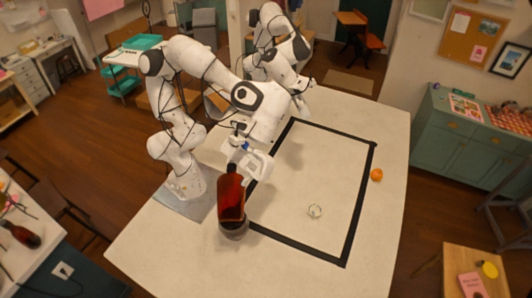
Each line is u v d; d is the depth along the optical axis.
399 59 2.050
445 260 1.172
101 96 3.334
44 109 3.189
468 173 1.949
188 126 0.998
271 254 1.032
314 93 1.884
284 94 0.725
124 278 1.601
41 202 1.305
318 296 0.896
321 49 4.266
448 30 1.663
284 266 0.992
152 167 2.376
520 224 1.783
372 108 1.757
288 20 1.003
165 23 5.572
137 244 1.047
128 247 1.033
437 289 1.488
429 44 1.828
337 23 4.297
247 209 1.192
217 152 1.457
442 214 1.938
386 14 3.785
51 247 0.873
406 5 1.716
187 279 0.947
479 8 1.453
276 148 1.477
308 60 3.938
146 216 1.154
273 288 0.927
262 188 1.278
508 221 1.816
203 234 1.097
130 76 3.450
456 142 1.834
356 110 1.737
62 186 2.177
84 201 2.066
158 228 1.111
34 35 3.176
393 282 1.571
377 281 0.921
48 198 1.330
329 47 4.342
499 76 1.670
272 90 0.728
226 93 2.679
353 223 1.125
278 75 0.909
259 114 0.740
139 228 1.105
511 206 1.862
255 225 1.131
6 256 0.806
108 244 1.785
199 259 1.012
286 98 0.730
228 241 1.075
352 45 4.020
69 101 3.298
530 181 1.674
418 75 2.055
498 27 1.455
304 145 1.493
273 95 0.724
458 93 1.896
